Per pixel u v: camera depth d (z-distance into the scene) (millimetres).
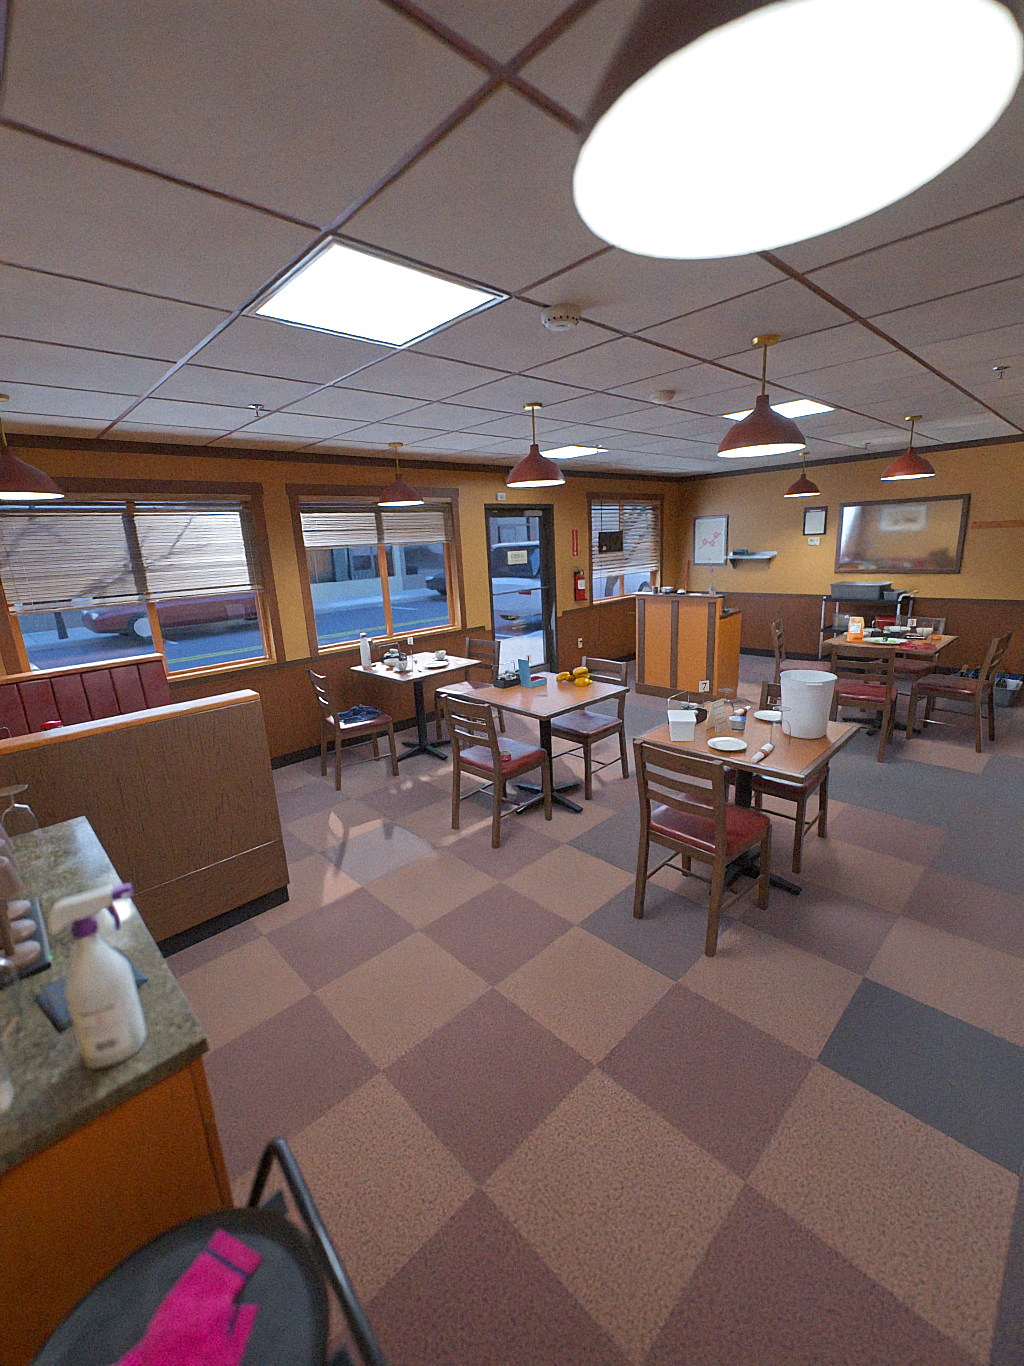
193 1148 984
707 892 2742
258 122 1005
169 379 2423
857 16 362
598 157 484
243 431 3543
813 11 357
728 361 2589
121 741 2245
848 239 1531
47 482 2588
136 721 2271
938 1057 1842
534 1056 1921
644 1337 1236
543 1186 1534
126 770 2271
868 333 2305
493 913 2671
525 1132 1677
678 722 2589
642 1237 1412
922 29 374
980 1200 1451
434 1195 1527
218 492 4028
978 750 4187
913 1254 1352
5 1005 1053
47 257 1408
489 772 3228
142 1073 900
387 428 3663
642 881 2542
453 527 5481
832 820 3345
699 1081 1804
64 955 1179
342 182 1182
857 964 2247
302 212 1279
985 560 5835
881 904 2590
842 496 6634
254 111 980
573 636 6928
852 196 562
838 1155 1572
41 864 1542
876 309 2047
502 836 3362
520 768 3261
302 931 2615
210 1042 2044
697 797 2700
